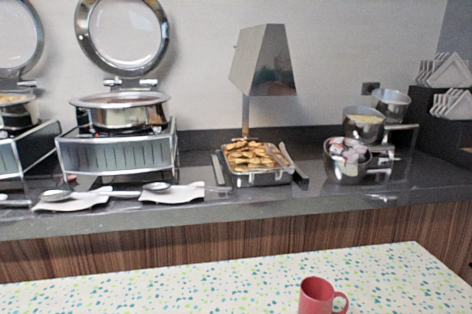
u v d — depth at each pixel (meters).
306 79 1.449
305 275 0.855
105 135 0.955
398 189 1.015
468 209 1.217
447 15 1.456
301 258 0.927
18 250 0.940
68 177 1.058
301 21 1.351
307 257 0.932
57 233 0.847
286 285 0.818
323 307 0.651
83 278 0.839
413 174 1.146
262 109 1.463
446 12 1.450
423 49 1.500
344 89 1.501
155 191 0.909
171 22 1.261
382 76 1.512
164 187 0.954
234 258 1.098
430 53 1.514
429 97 1.368
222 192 0.985
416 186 1.039
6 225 0.813
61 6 1.174
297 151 1.418
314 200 0.961
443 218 1.210
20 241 0.931
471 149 1.218
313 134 1.536
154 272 0.864
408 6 1.412
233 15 1.293
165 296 0.778
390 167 1.217
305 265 0.896
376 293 0.792
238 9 1.288
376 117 1.230
